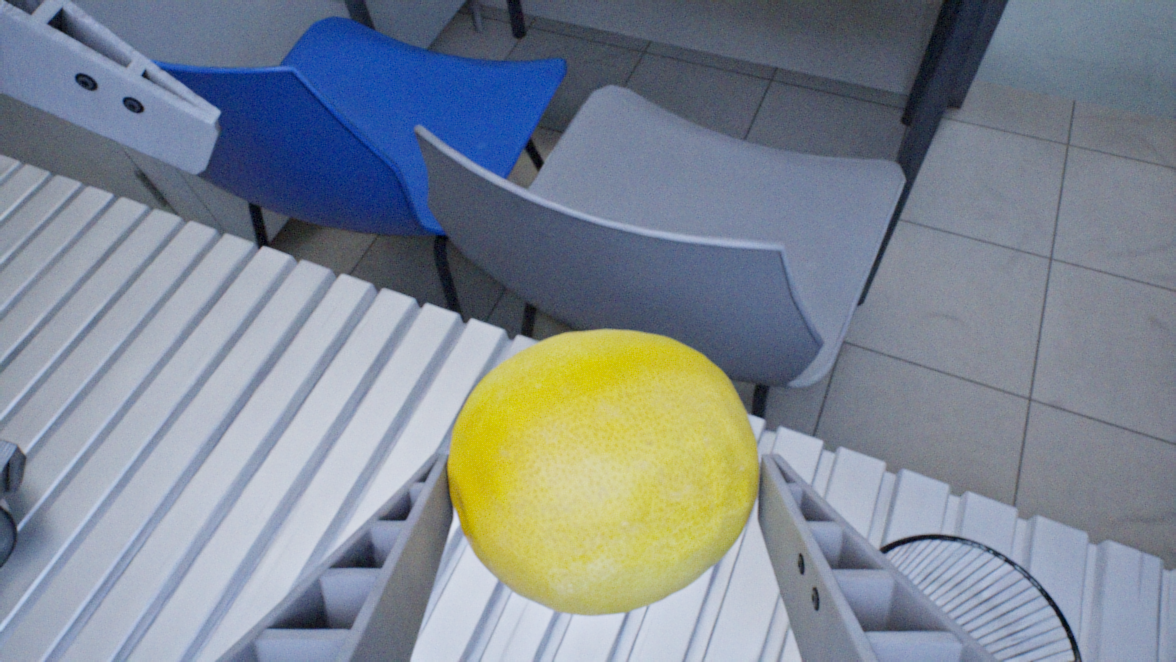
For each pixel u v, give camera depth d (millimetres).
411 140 1141
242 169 880
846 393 1347
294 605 112
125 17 1073
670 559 140
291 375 508
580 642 404
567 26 1971
